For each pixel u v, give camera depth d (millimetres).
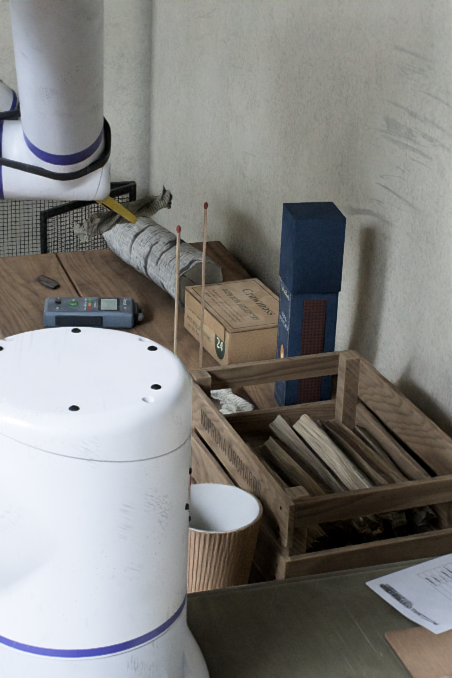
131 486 925
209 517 1541
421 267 1801
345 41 1968
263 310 2087
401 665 1148
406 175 1819
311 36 2086
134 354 988
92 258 2435
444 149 1711
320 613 1210
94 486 914
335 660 1151
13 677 981
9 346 992
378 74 1873
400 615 1211
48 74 1553
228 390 1931
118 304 2186
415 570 1273
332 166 2054
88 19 1478
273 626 1190
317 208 1853
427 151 1755
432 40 1715
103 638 963
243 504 1522
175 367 972
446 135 1702
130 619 967
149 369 967
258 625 1191
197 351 2106
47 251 2803
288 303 1872
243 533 1454
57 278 2347
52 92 1587
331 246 1834
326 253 1836
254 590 1237
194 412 1705
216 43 2518
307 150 2143
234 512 1532
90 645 962
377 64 1873
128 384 945
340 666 1144
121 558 943
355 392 1800
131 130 2994
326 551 1501
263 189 2350
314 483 1615
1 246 2928
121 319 2161
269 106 2286
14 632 965
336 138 2030
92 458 906
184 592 1019
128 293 2299
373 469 1642
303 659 1151
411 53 1773
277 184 2283
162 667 1006
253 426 1791
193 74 2668
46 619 953
